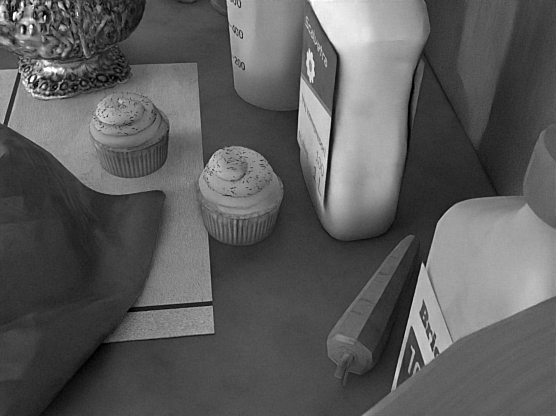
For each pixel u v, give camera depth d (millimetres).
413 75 440
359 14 397
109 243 492
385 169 461
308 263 491
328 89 439
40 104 617
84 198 504
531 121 494
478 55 579
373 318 421
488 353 124
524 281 227
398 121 451
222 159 484
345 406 409
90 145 577
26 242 429
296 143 592
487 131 571
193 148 580
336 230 497
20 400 371
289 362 430
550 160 206
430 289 285
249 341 440
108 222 508
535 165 214
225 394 411
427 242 511
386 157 456
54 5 552
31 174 440
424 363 299
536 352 125
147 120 528
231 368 425
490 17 552
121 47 696
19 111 609
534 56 484
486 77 566
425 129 614
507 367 122
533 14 482
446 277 267
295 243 505
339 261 494
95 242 486
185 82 652
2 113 605
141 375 419
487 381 120
